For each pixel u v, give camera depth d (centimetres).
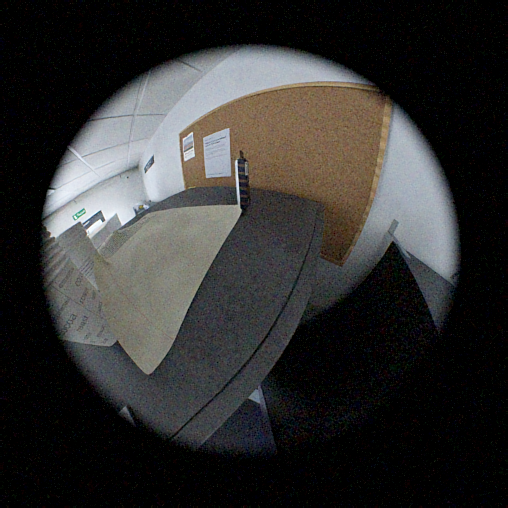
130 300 8.0
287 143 28.4
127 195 137.0
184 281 11.0
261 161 39.4
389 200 16.8
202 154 49.0
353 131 10.9
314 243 15.7
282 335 7.3
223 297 10.1
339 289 56.0
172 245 15.9
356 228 32.9
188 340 6.7
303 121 18.1
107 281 7.3
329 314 54.7
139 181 149.1
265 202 28.0
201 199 33.6
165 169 78.2
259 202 28.0
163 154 64.9
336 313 46.3
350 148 16.2
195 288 10.6
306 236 17.0
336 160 22.9
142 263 12.9
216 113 25.8
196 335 7.2
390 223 20.3
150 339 5.4
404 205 12.1
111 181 82.4
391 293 13.3
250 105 19.3
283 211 23.8
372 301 21.3
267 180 44.4
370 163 14.6
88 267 5.2
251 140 33.6
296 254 14.1
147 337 5.4
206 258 13.7
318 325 61.1
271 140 30.3
